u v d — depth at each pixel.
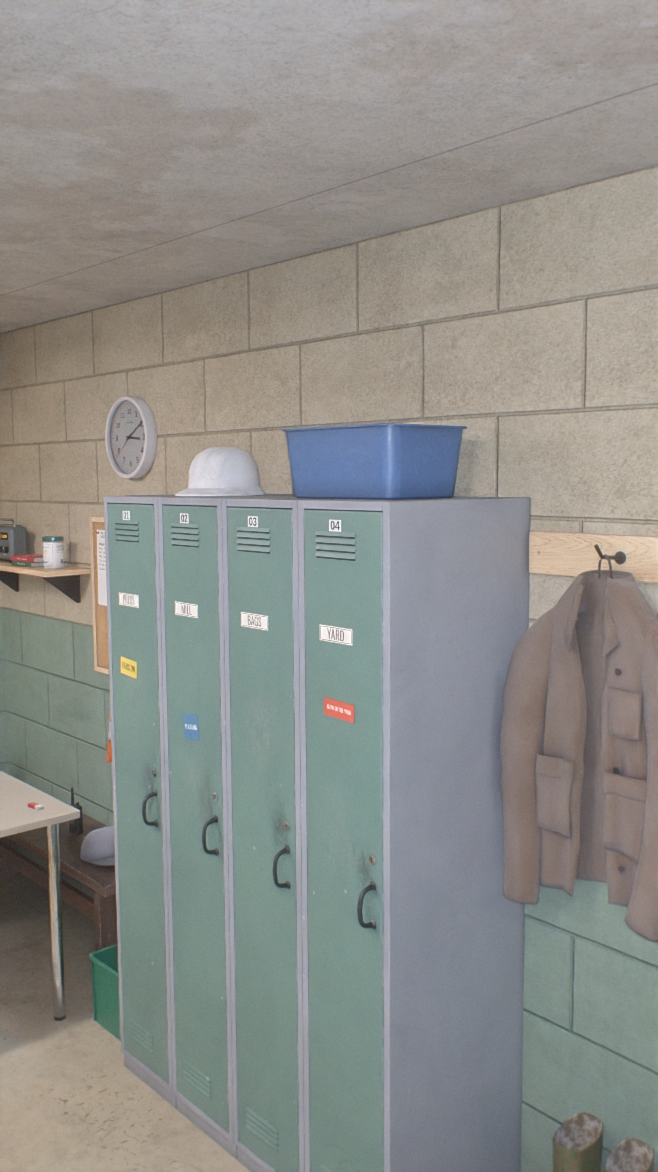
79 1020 3.484
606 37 1.507
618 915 2.343
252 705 2.535
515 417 2.452
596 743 2.304
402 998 2.267
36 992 3.675
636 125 1.890
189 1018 2.877
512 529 2.397
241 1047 2.691
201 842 2.759
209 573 2.630
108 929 3.638
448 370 2.600
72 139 1.945
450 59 1.583
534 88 1.705
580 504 2.333
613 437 2.255
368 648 2.201
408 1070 2.299
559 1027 2.496
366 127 1.890
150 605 2.861
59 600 4.327
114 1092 3.075
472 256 2.513
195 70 1.619
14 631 4.690
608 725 2.182
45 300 3.714
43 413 4.303
